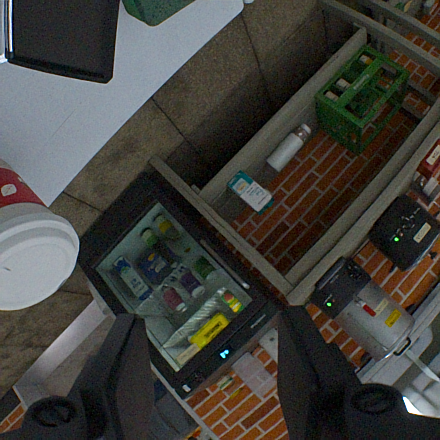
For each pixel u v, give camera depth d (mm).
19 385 2169
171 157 1718
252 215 1961
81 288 1935
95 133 322
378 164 1814
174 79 1388
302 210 1879
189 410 1748
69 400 64
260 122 2061
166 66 325
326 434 59
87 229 1640
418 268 1603
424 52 1345
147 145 1545
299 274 1285
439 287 1506
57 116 281
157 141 1572
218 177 1511
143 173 1654
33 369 2160
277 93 1973
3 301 224
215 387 1748
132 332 92
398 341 1241
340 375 65
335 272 1382
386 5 1469
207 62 1444
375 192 1278
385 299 1340
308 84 1505
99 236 1586
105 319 2405
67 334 2163
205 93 1570
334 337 1646
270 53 1680
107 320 2438
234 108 1795
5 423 2063
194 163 1886
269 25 1531
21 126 262
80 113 295
